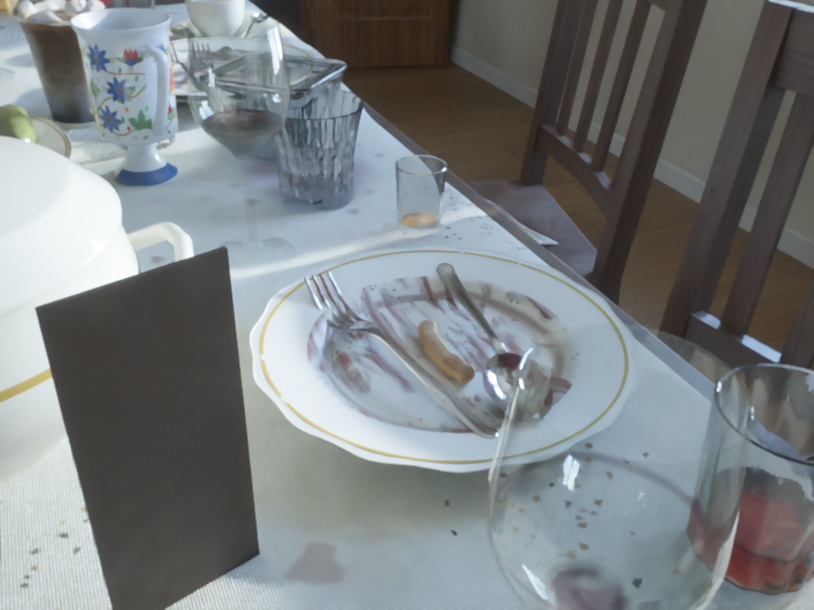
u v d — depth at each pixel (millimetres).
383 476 450
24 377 367
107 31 679
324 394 482
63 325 280
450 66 3857
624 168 1179
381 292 592
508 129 3136
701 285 931
